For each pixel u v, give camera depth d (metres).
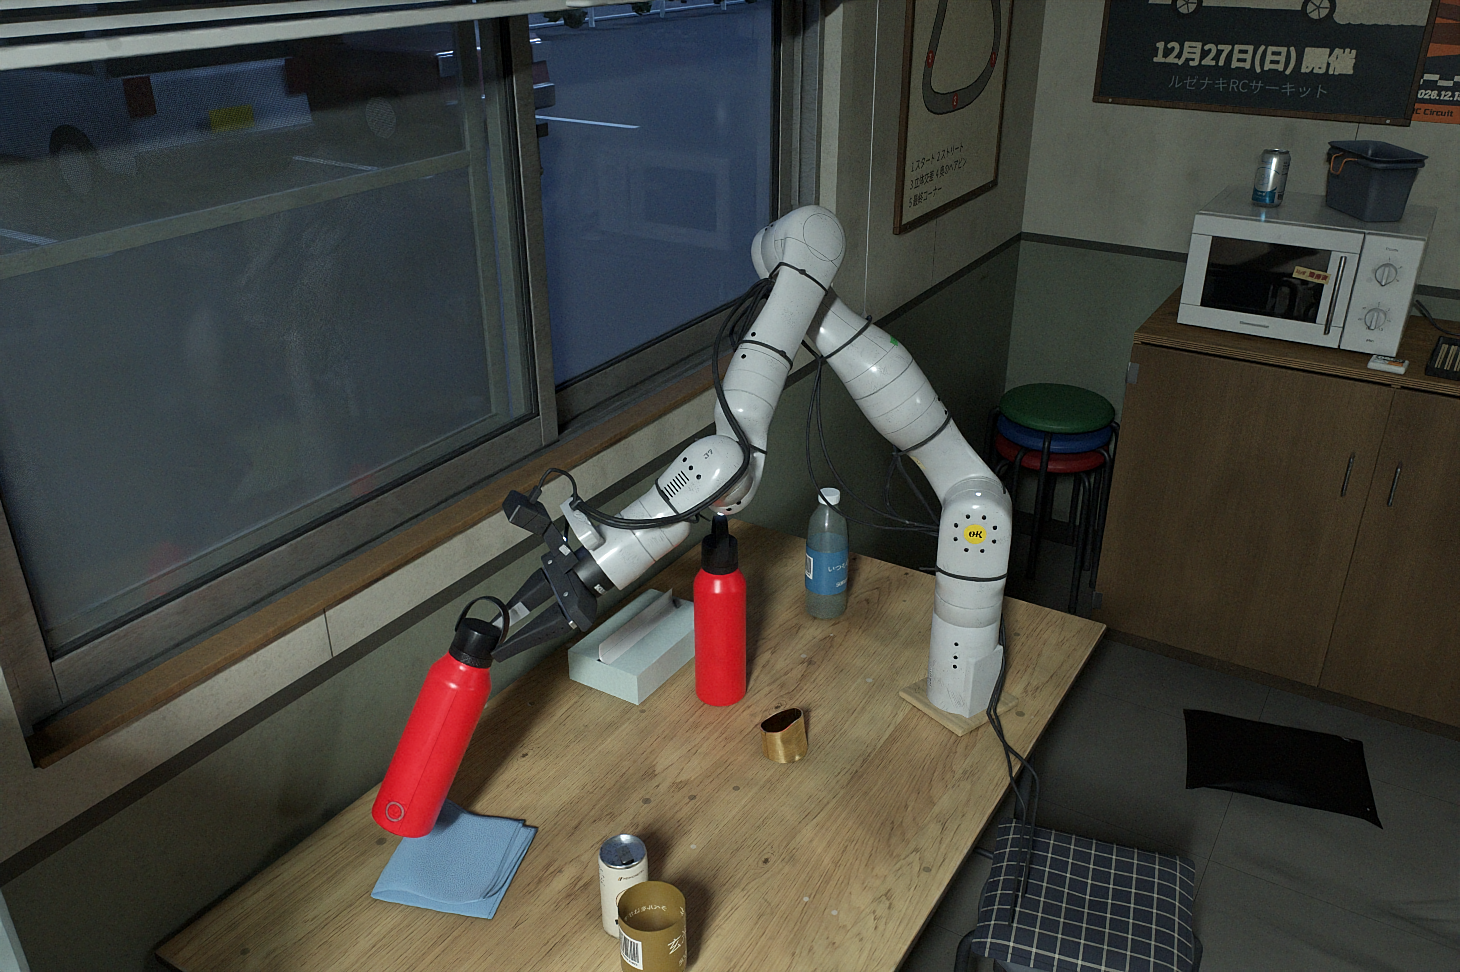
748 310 1.441
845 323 1.499
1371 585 2.680
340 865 1.409
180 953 1.291
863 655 1.802
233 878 1.383
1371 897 2.322
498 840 1.431
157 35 1.016
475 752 1.596
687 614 1.813
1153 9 2.914
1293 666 2.848
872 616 1.900
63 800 1.171
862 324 1.505
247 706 1.342
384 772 1.565
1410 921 2.267
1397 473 2.529
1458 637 2.623
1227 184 2.985
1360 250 2.519
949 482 1.587
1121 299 3.234
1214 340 2.707
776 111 2.200
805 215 1.422
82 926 1.223
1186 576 2.905
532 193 1.618
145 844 1.266
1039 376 3.443
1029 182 3.246
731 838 1.449
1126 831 2.488
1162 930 1.628
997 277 3.223
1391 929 2.249
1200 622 2.931
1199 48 2.893
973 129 2.796
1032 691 1.719
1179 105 2.961
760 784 1.538
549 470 1.286
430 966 1.274
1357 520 2.642
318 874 1.396
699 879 1.388
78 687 1.207
